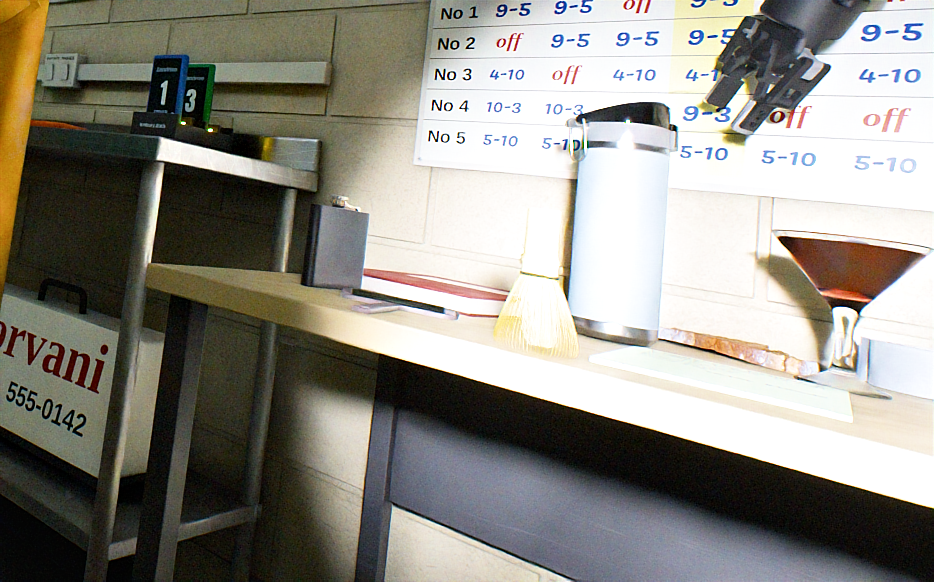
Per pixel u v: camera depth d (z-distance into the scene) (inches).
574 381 22.58
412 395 46.71
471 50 49.01
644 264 31.89
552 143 44.74
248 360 57.15
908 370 30.14
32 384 56.58
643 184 32.27
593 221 33.08
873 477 18.02
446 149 49.02
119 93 72.04
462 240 47.87
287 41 59.72
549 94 45.31
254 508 52.72
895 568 31.77
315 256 35.87
